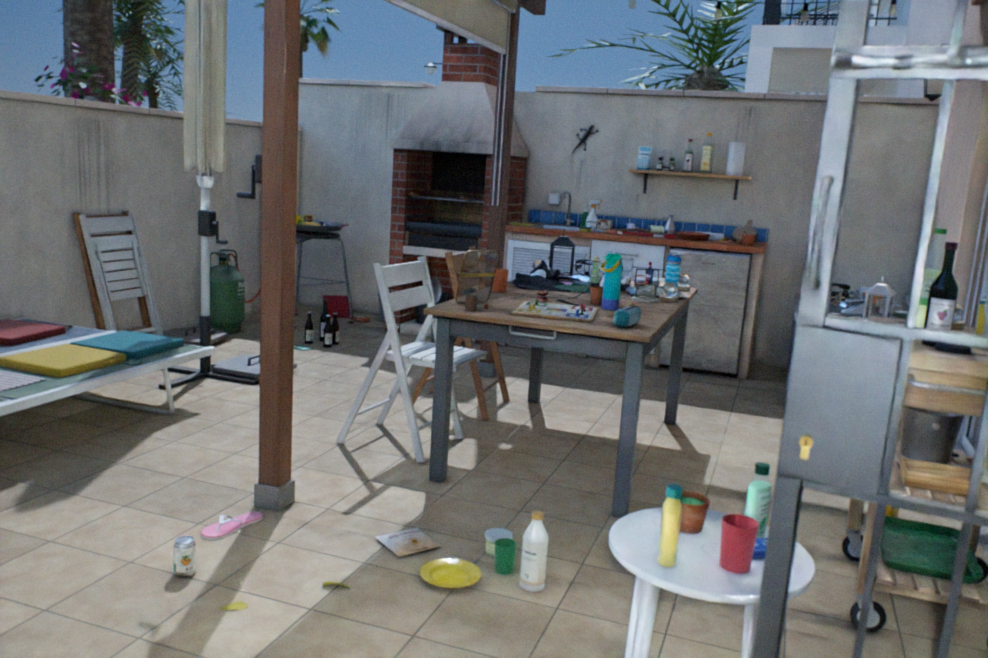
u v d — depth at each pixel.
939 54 1.047
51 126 4.849
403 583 2.672
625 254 5.843
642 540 1.916
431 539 2.942
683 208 6.285
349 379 5.092
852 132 1.125
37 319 4.923
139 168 5.536
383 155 7.032
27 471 3.372
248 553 2.804
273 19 2.842
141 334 4.406
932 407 2.400
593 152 6.443
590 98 6.386
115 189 5.363
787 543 1.221
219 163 4.691
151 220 5.698
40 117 4.772
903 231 5.815
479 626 2.451
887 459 1.156
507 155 5.126
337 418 4.316
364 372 5.283
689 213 6.276
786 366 6.216
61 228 5.004
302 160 7.295
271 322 3.036
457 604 2.566
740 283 5.613
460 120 6.221
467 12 4.368
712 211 6.218
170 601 2.477
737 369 5.777
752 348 6.277
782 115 5.956
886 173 5.793
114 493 3.215
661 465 3.927
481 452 3.944
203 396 4.548
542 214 6.640
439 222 6.818
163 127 5.697
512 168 6.340
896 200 5.799
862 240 5.910
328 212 7.290
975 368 2.288
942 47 1.044
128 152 5.428
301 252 6.855
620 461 3.254
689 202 6.263
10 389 3.438
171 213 5.873
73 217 5.078
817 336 1.162
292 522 3.062
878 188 5.824
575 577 2.785
